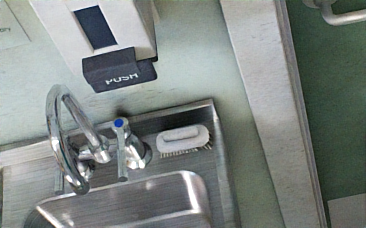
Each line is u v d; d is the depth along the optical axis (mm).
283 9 1186
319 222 1733
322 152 1642
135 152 1271
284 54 1187
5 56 1141
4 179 1352
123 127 1218
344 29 1302
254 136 1403
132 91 1248
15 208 1315
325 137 1592
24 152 1337
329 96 1467
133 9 913
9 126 1294
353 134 1594
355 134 1594
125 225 1385
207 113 1295
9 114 1265
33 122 1292
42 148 1332
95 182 1305
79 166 1291
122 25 935
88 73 965
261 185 1563
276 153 1435
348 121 1549
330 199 1833
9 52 1134
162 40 1149
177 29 1131
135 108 1289
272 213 1676
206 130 1278
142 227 1375
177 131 1265
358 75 1419
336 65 1386
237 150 1438
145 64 1006
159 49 1166
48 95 1073
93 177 1311
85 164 1301
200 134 1273
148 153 1300
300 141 1408
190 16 1110
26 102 1242
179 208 1364
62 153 1048
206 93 1274
